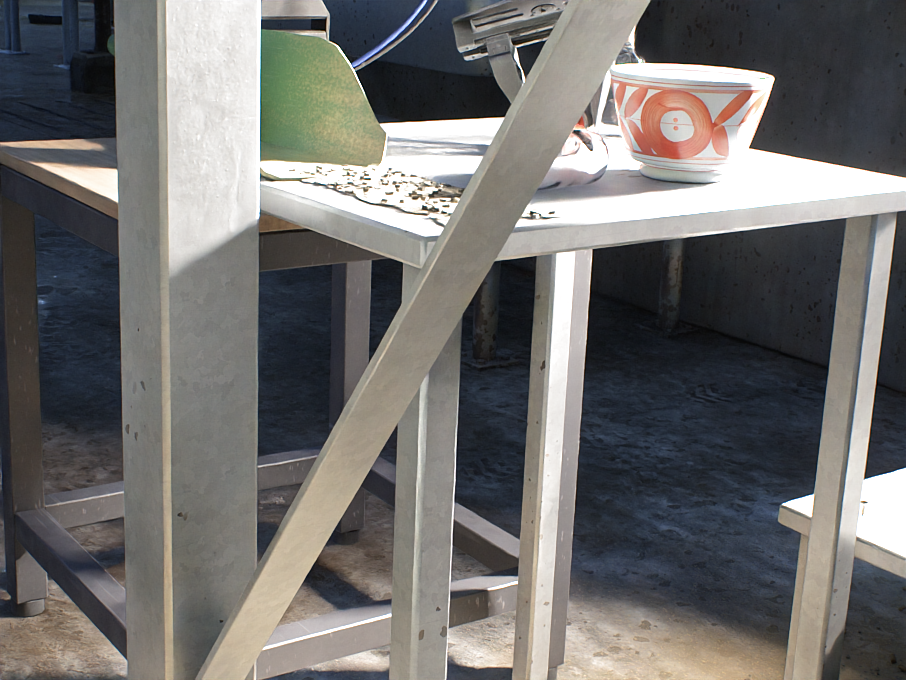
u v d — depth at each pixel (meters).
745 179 1.107
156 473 0.964
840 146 2.814
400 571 0.945
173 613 0.983
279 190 0.982
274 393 2.617
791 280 2.954
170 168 0.902
